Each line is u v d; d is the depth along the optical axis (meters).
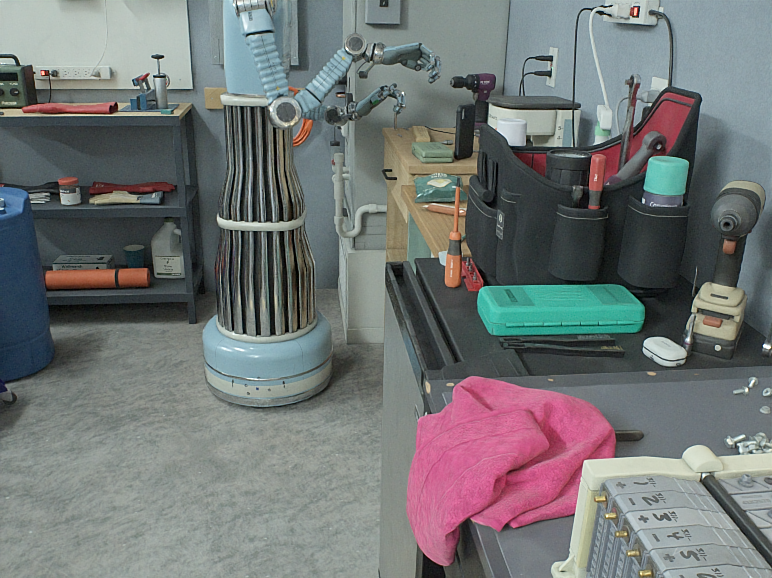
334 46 3.160
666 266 1.163
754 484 0.561
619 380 0.925
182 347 2.952
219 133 3.240
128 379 2.694
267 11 2.022
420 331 1.228
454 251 1.291
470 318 1.195
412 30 2.610
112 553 1.848
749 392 0.899
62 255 3.295
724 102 1.319
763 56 1.201
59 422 2.409
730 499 0.536
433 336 1.147
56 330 3.068
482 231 1.308
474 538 0.665
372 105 2.435
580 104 1.836
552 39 2.200
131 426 2.401
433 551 0.720
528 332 1.129
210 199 3.348
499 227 1.243
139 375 2.725
